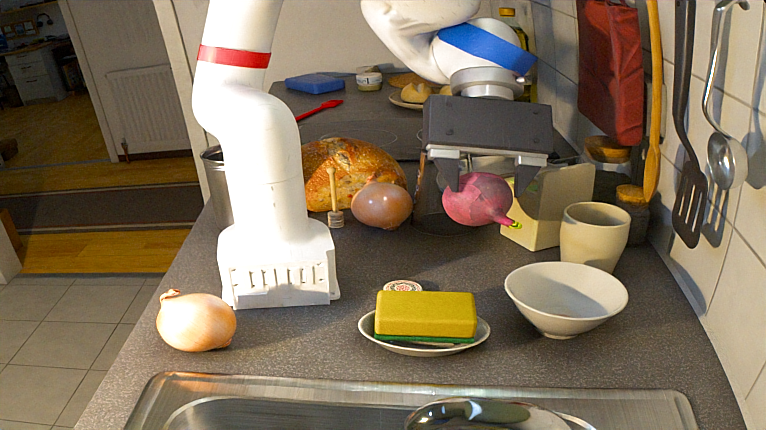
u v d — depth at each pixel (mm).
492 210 569
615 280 497
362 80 1420
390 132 1117
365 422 536
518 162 559
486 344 551
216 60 663
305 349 617
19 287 2695
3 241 2713
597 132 774
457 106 567
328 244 662
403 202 751
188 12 1662
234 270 676
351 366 576
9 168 4431
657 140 468
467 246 711
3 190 3998
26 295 2614
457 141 569
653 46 404
